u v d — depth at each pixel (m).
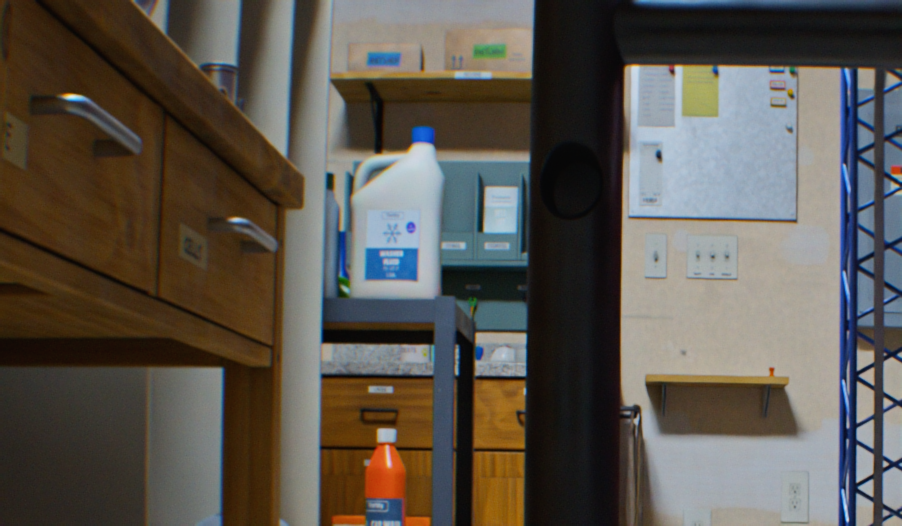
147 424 1.829
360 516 3.097
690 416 5.023
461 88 4.808
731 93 5.039
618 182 0.479
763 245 5.051
